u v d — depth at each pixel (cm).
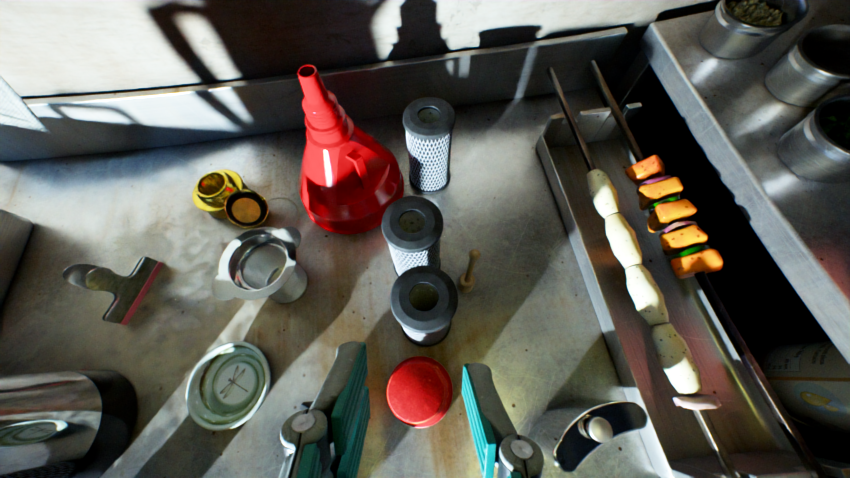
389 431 36.2
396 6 40.4
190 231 47.0
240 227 45.3
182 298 43.1
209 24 39.5
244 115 49.7
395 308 29.0
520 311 40.8
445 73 48.0
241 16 39.1
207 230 46.9
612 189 38.9
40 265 45.7
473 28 44.2
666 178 38.6
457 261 43.7
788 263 33.6
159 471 35.7
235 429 36.9
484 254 43.9
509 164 49.4
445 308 28.7
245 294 34.1
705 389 36.3
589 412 28.6
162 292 43.6
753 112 38.7
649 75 52.3
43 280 44.9
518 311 40.8
